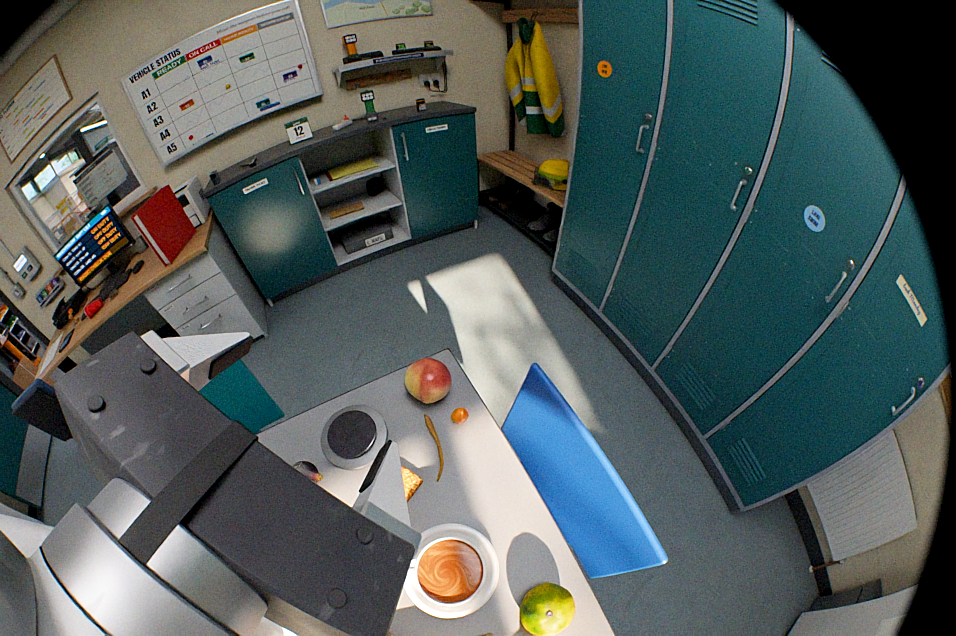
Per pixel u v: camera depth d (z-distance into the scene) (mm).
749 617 650
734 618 683
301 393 1555
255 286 1905
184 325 1436
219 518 75
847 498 414
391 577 95
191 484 73
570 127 1335
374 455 543
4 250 690
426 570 387
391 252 2042
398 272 1926
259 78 1010
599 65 592
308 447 580
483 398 1405
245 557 73
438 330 1636
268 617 104
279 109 1230
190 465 76
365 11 852
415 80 1343
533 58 978
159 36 484
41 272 1031
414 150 1454
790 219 343
